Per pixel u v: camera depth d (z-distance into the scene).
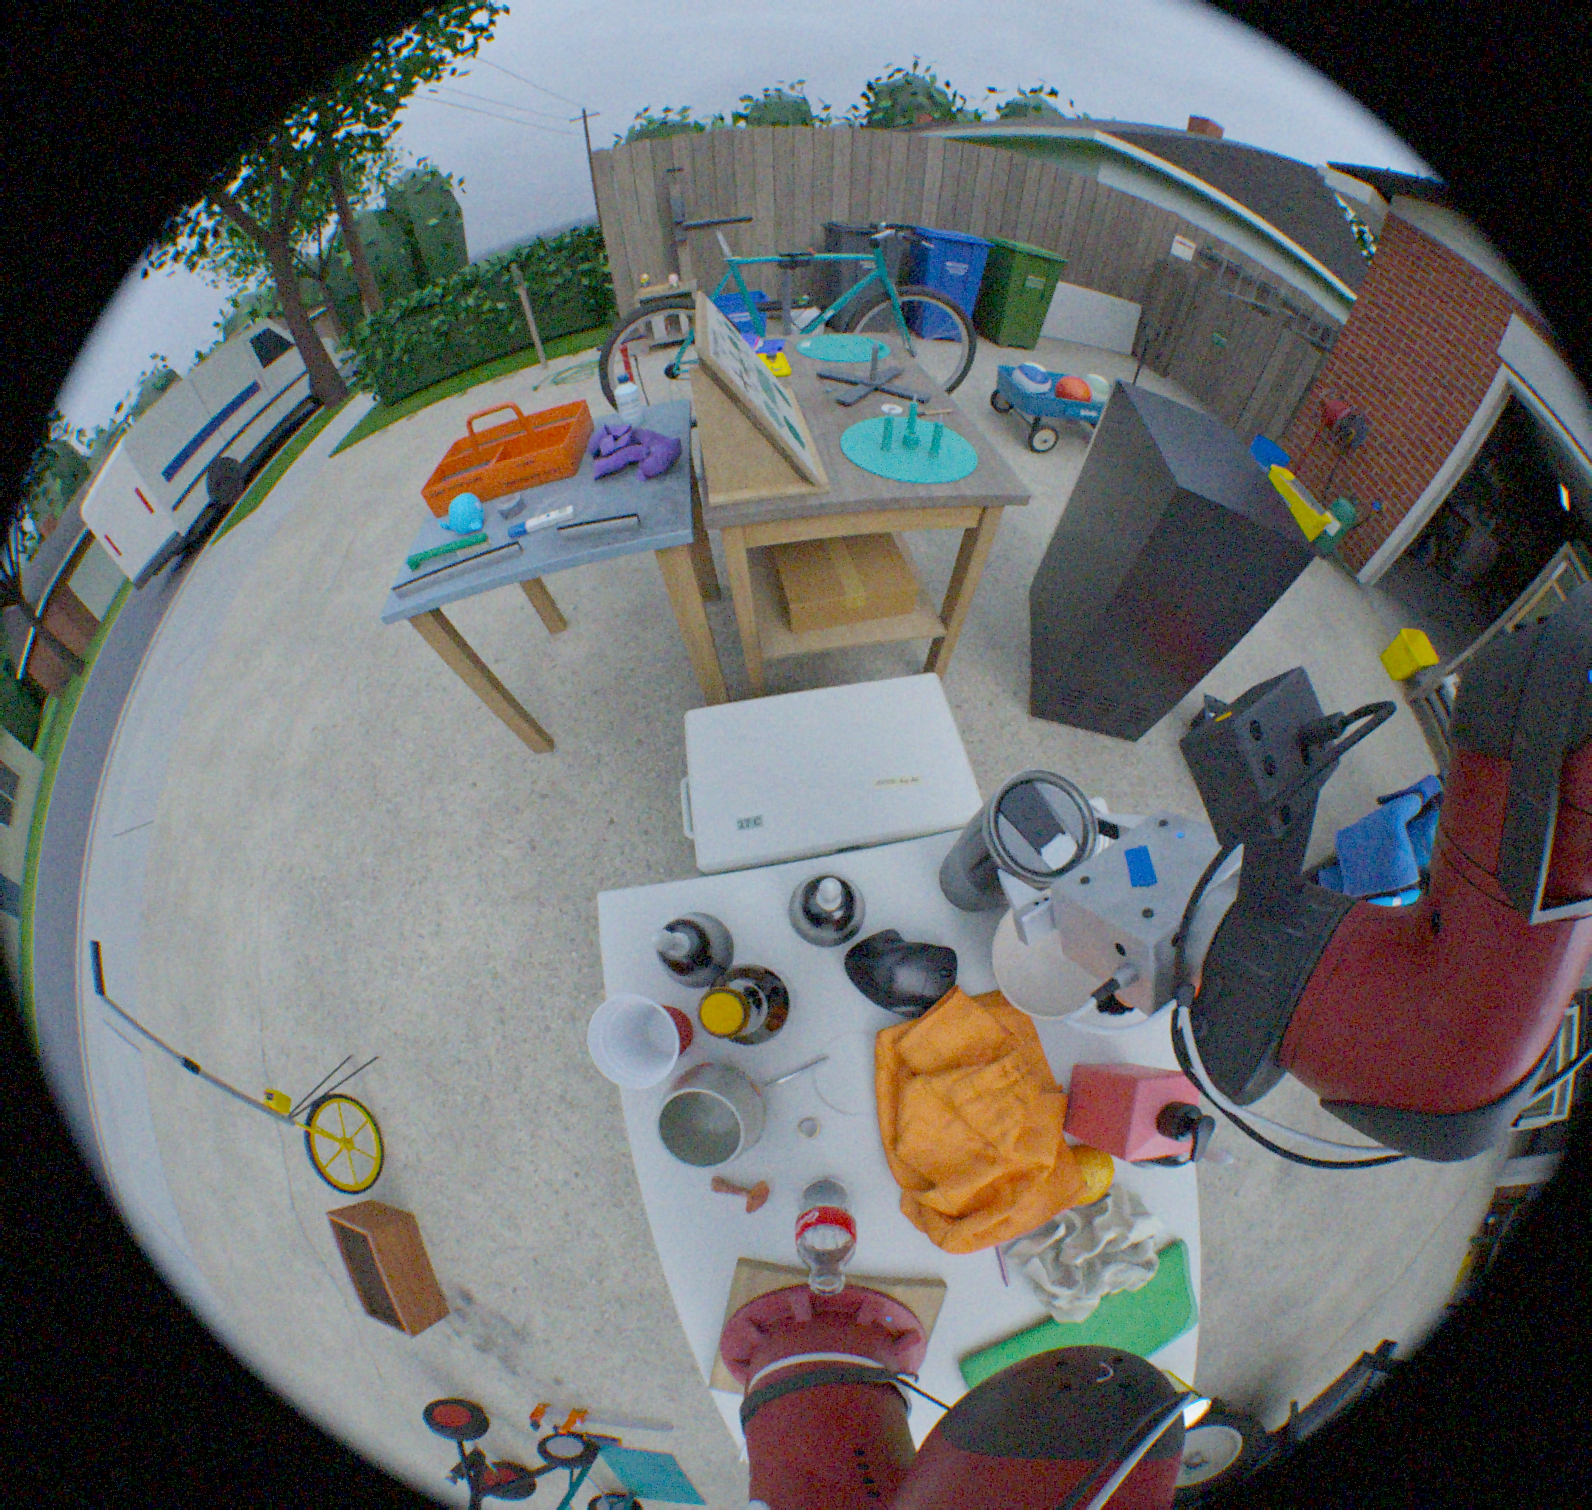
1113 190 1.899
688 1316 0.283
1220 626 0.908
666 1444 0.380
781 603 1.255
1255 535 0.680
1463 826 0.059
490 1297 0.613
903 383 1.044
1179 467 0.708
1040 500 1.988
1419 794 0.772
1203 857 0.219
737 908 0.496
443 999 1.041
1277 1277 0.519
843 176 2.042
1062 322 3.232
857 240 2.176
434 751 1.384
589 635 1.590
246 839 1.178
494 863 1.229
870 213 2.364
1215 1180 0.795
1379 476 1.592
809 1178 0.372
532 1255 0.724
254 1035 0.836
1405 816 0.728
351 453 2.731
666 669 1.523
